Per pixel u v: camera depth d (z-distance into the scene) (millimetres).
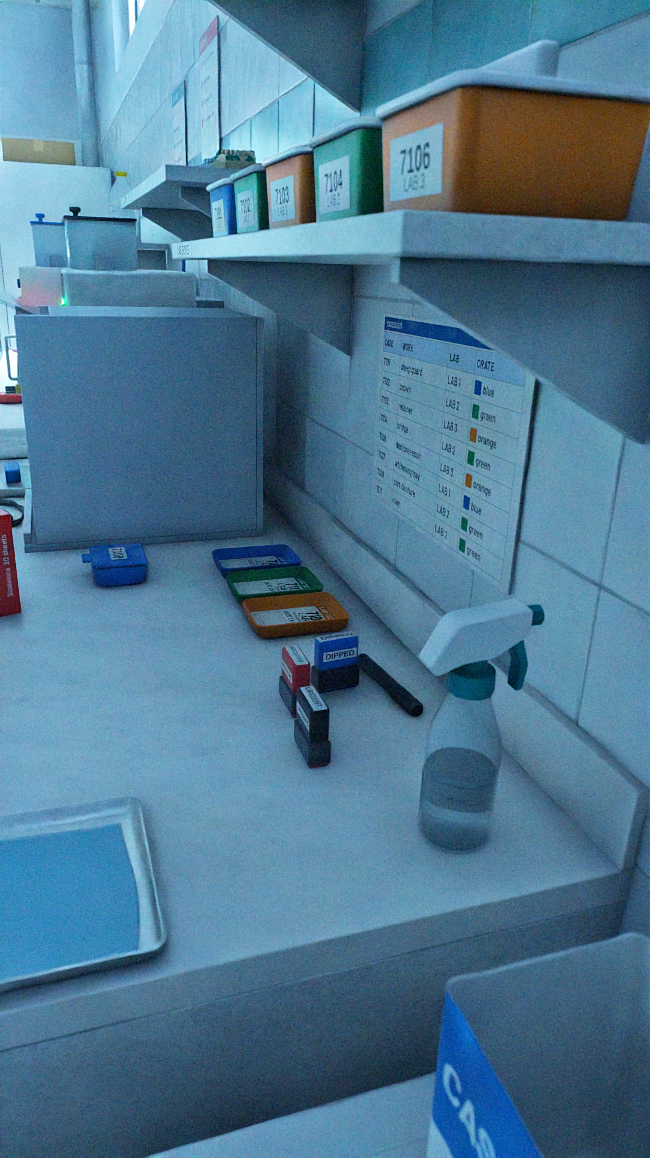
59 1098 530
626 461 601
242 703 850
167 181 1103
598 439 629
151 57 2629
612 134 451
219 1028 552
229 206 963
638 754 616
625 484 604
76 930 547
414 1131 481
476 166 436
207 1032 550
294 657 817
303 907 580
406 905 585
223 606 1092
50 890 582
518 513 740
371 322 1048
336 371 1191
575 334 529
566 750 680
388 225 410
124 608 1077
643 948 408
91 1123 547
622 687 628
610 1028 432
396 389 975
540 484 710
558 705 714
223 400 1279
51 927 549
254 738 787
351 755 764
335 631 1027
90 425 1231
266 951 542
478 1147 355
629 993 420
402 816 681
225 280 1039
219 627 1028
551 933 625
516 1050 412
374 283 1026
